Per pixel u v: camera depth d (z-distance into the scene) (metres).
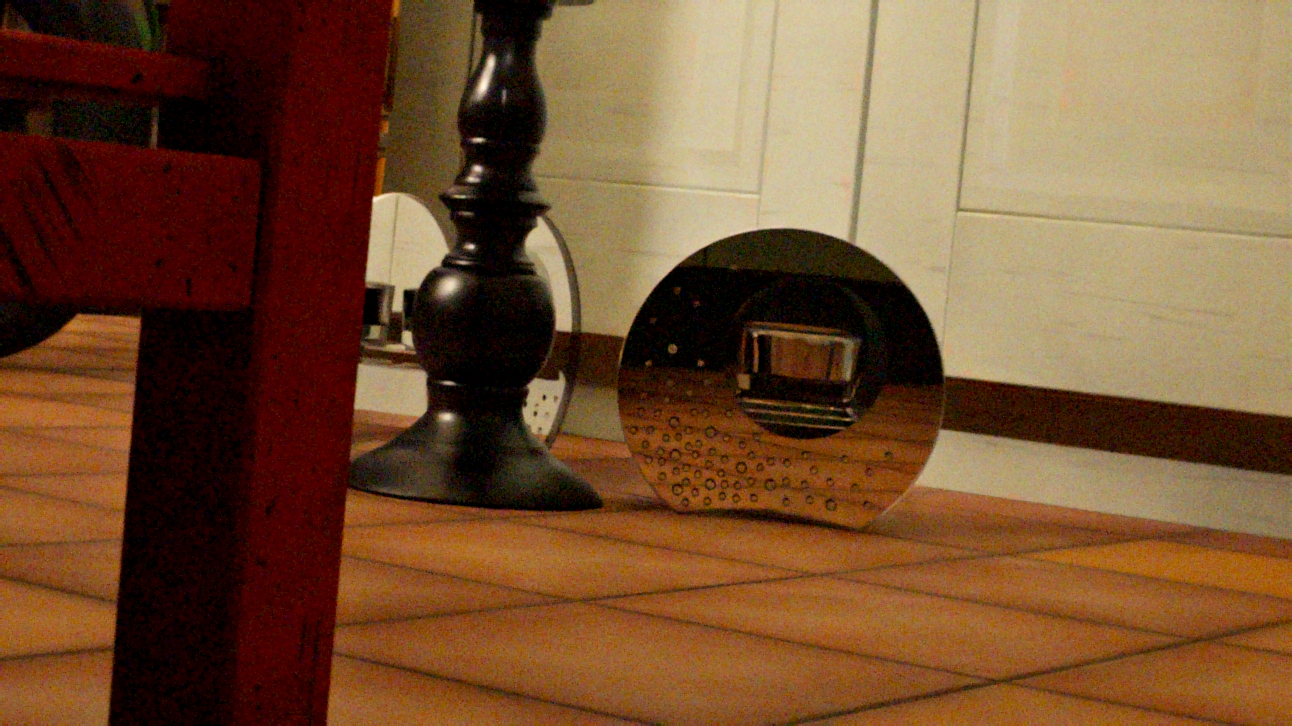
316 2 0.431
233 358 0.431
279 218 0.429
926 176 1.397
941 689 0.765
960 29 1.386
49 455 1.181
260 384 0.429
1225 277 1.299
